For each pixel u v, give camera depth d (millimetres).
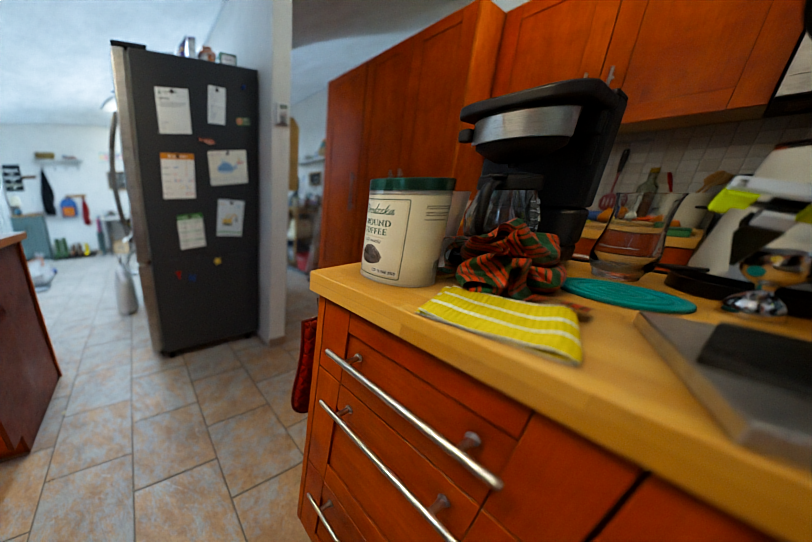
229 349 1745
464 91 1324
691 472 127
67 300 2599
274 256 1565
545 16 1141
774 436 108
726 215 301
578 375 179
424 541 328
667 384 163
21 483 871
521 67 1260
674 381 165
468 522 265
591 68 1041
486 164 544
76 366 1555
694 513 133
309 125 3455
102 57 2190
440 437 252
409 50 1551
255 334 1930
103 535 734
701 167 973
